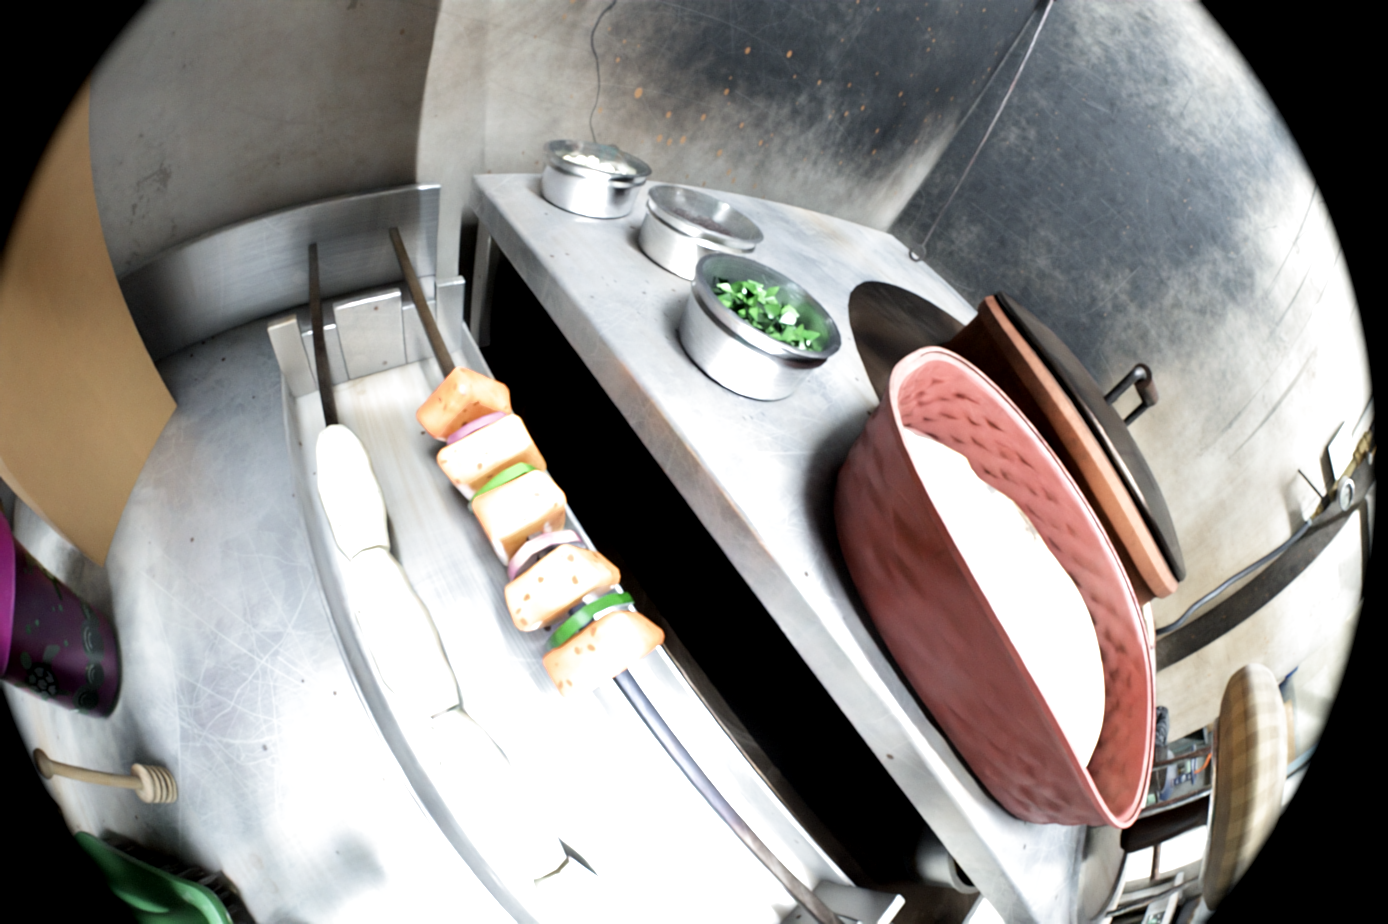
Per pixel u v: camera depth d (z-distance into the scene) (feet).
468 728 0.382
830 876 0.491
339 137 0.607
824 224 1.791
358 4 0.348
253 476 0.583
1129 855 0.310
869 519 0.499
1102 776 0.371
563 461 1.185
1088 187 1.413
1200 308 1.056
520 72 0.753
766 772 0.864
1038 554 0.619
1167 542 0.564
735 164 1.461
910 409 0.779
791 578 0.530
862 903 0.399
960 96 1.604
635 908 0.427
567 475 1.164
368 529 0.457
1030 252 1.937
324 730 0.432
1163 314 1.315
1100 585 0.648
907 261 2.183
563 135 0.999
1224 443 1.100
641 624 0.519
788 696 1.007
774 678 1.026
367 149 0.685
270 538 0.548
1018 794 0.346
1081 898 0.247
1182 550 1.470
